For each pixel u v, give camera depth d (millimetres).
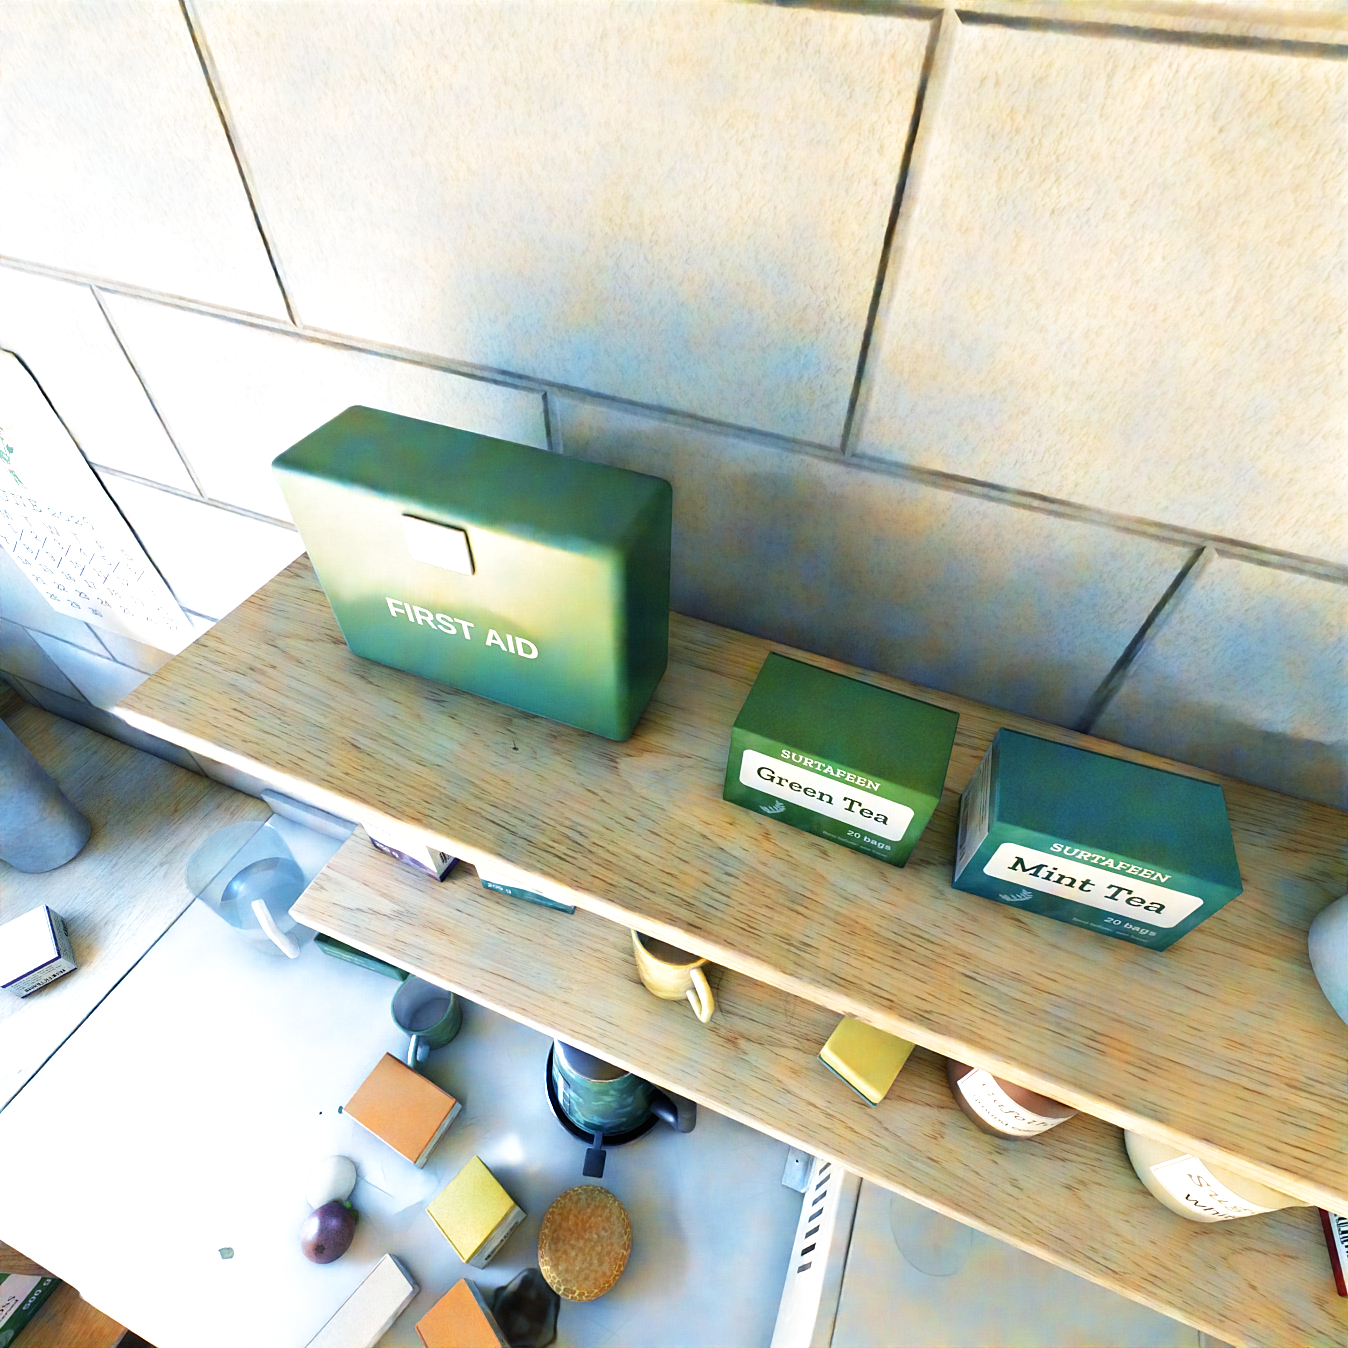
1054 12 275
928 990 380
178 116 438
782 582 513
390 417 441
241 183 453
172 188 475
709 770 469
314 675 510
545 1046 1031
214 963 1090
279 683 503
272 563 743
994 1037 365
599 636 407
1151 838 361
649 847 430
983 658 494
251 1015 1043
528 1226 893
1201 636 425
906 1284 674
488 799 447
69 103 460
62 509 821
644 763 470
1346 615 387
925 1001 376
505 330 456
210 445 647
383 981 1082
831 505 456
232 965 1089
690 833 437
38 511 846
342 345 513
